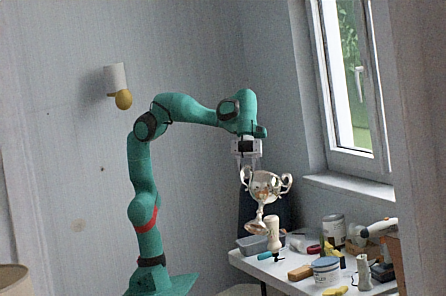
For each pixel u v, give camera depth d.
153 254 4.955
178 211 5.682
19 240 2.506
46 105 5.397
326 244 4.725
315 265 4.319
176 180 5.667
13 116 2.489
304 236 5.136
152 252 4.953
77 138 5.464
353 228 4.674
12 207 2.495
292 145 5.373
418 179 2.885
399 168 2.932
